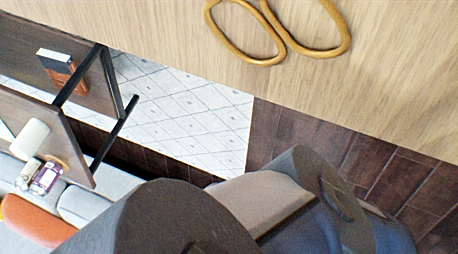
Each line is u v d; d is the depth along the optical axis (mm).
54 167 1665
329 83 241
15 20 1664
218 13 238
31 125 1447
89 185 1756
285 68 247
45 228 2344
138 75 1892
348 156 1688
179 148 2236
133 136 2365
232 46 248
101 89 1776
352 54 219
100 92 1799
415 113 230
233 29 242
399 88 222
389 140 254
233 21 237
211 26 240
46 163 1681
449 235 1789
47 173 1649
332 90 244
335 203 58
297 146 63
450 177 1526
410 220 1830
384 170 1656
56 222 2364
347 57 222
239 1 219
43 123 1458
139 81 1925
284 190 52
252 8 219
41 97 2506
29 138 1423
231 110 1786
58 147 1581
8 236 2722
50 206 2329
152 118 2124
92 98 1870
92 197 2302
